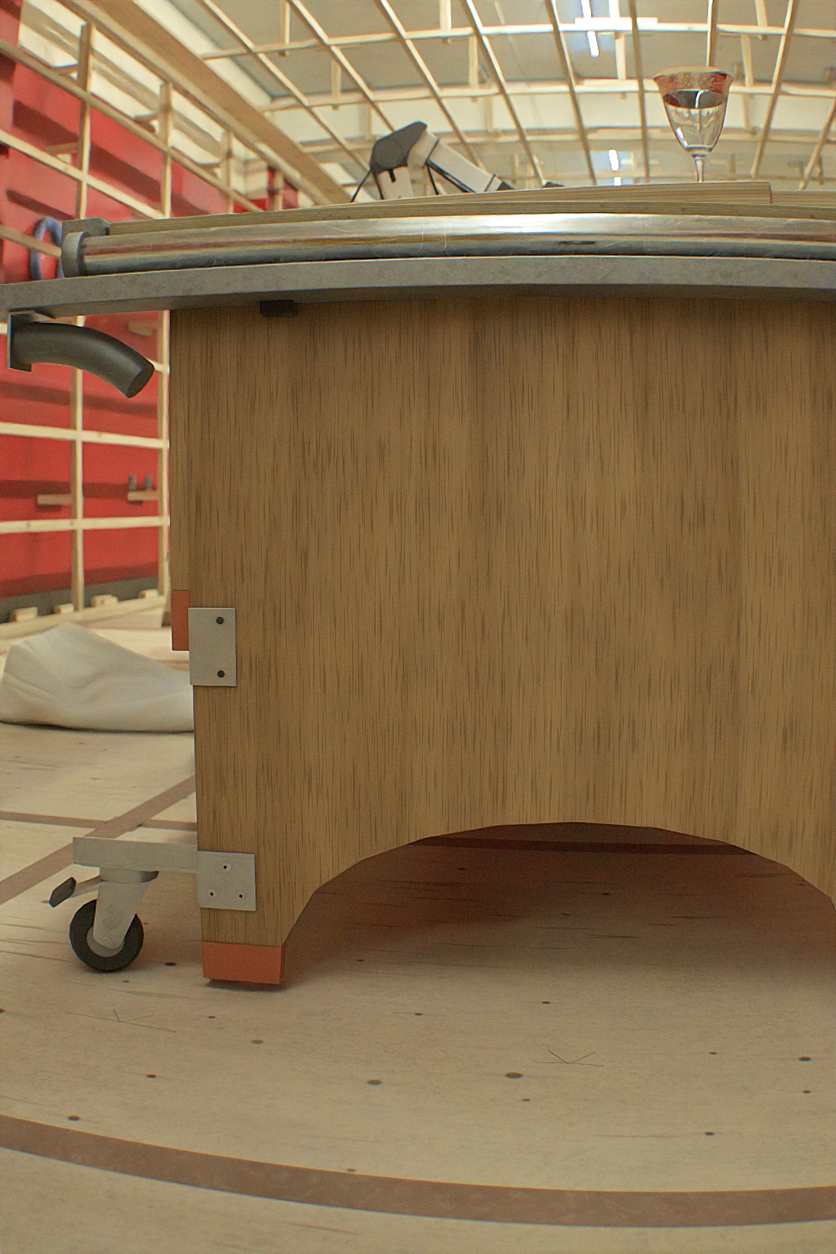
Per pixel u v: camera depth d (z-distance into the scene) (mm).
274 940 1127
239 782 1121
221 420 1099
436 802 1094
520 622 1071
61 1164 783
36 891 1430
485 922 1343
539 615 1068
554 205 1040
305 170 7808
